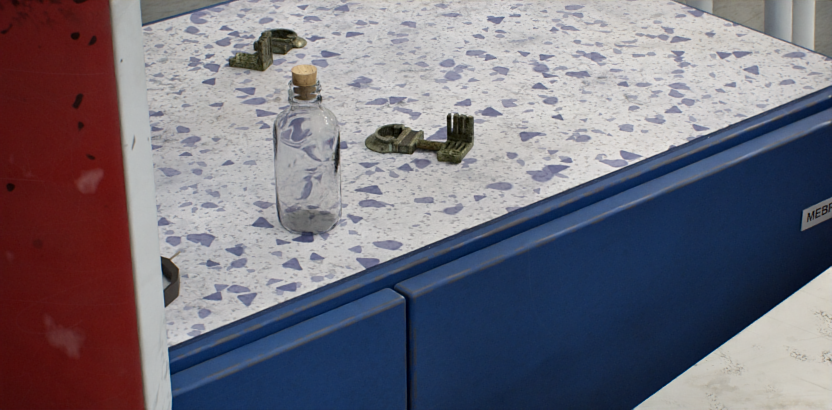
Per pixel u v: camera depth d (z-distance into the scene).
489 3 1.463
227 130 1.247
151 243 0.239
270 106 1.283
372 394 1.066
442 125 1.253
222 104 1.286
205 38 1.398
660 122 1.256
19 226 0.231
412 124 1.255
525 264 1.114
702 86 1.311
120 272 0.234
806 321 1.075
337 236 1.109
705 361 1.035
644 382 1.235
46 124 0.224
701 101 1.288
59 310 0.236
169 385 0.250
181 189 1.167
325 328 1.025
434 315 1.077
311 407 1.037
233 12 1.447
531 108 1.278
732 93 1.300
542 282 1.130
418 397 1.093
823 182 1.292
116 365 0.240
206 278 1.063
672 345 1.242
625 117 1.264
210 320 1.020
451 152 1.200
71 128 0.224
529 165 1.196
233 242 1.102
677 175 1.197
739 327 1.286
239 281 1.059
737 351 1.045
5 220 0.231
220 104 1.286
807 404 0.996
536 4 1.460
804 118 1.278
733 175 1.220
